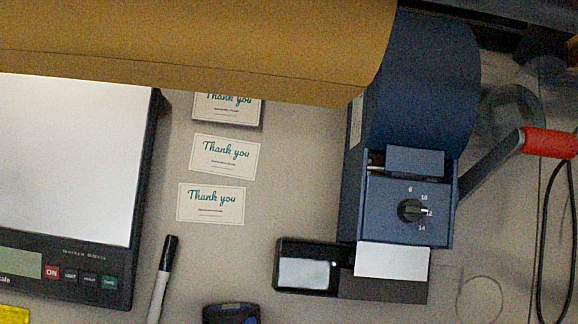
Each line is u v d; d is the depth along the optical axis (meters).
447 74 0.550
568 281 0.688
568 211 0.707
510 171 0.718
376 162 0.640
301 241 0.663
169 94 0.735
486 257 0.696
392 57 0.552
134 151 0.670
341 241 0.659
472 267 0.694
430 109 0.556
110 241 0.650
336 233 0.692
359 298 0.628
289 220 0.705
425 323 0.680
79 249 0.661
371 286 0.631
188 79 0.323
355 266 0.614
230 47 0.263
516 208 0.708
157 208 0.707
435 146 0.581
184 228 0.703
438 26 0.578
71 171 0.665
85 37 0.267
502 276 0.691
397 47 0.556
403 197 0.586
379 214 0.583
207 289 0.689
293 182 0.714
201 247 0.698
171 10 0.248
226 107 0.721
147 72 0.315
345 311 0.684
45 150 0.670
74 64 0.314
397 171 0.579
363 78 0.274
